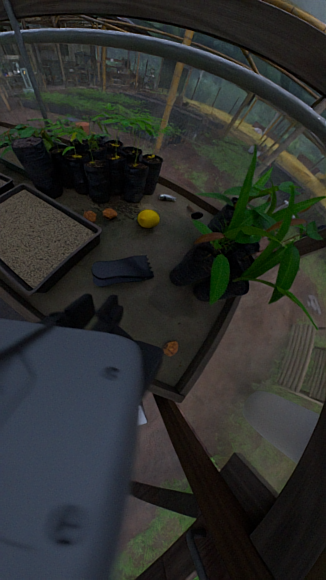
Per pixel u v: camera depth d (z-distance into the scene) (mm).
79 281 320
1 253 242
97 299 319
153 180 374
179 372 318
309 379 1349
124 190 377
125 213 401
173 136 1920
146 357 67
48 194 325
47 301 290
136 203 422
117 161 285
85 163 267
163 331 335
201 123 2905
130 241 378
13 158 307
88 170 265
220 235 170
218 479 146
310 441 104
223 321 345
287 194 2568
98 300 319
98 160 276
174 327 344
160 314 348
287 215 133
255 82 140
